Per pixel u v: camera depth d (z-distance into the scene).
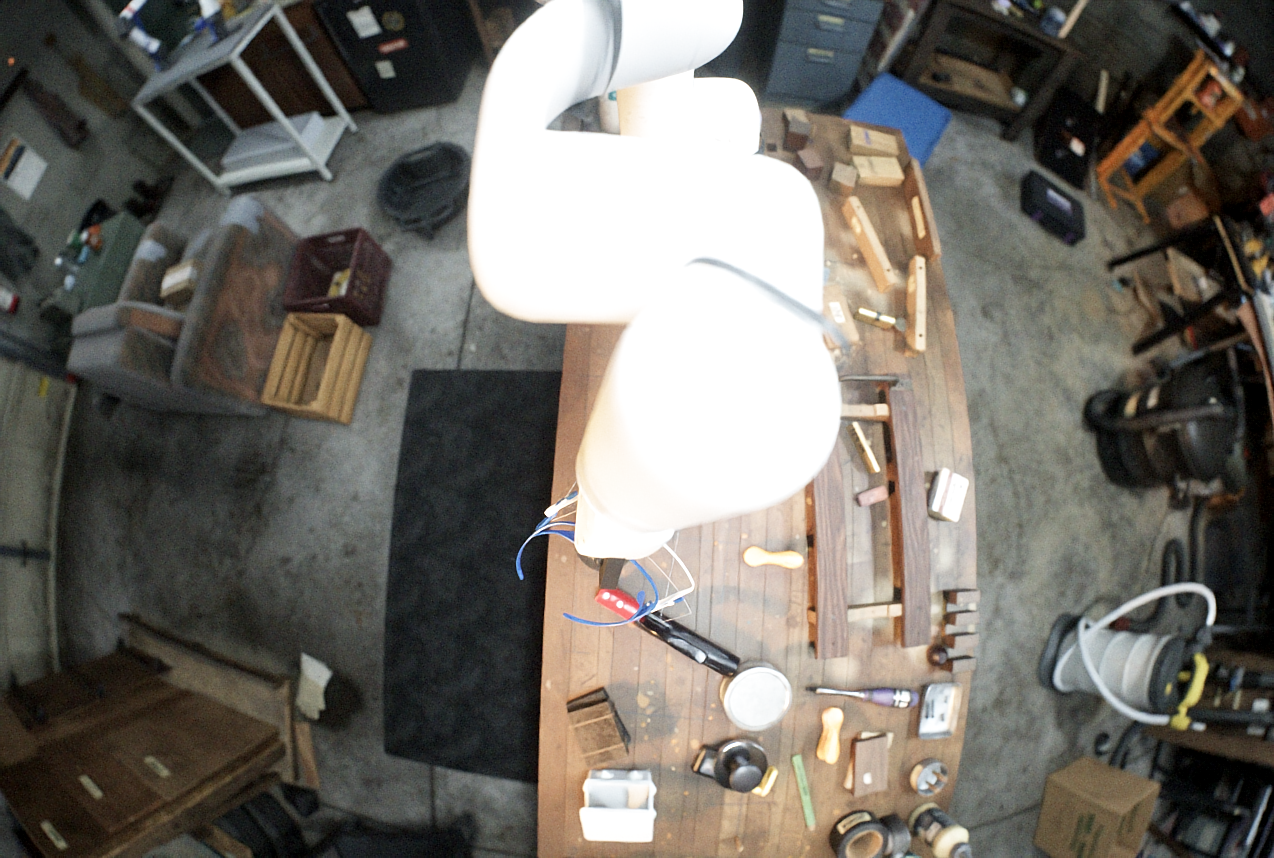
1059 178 1.911
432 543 1.606
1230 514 1.391
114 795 0.624
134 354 1.023
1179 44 0.892
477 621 1.538
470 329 1.791
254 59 1.542
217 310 1.271
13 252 1.123
